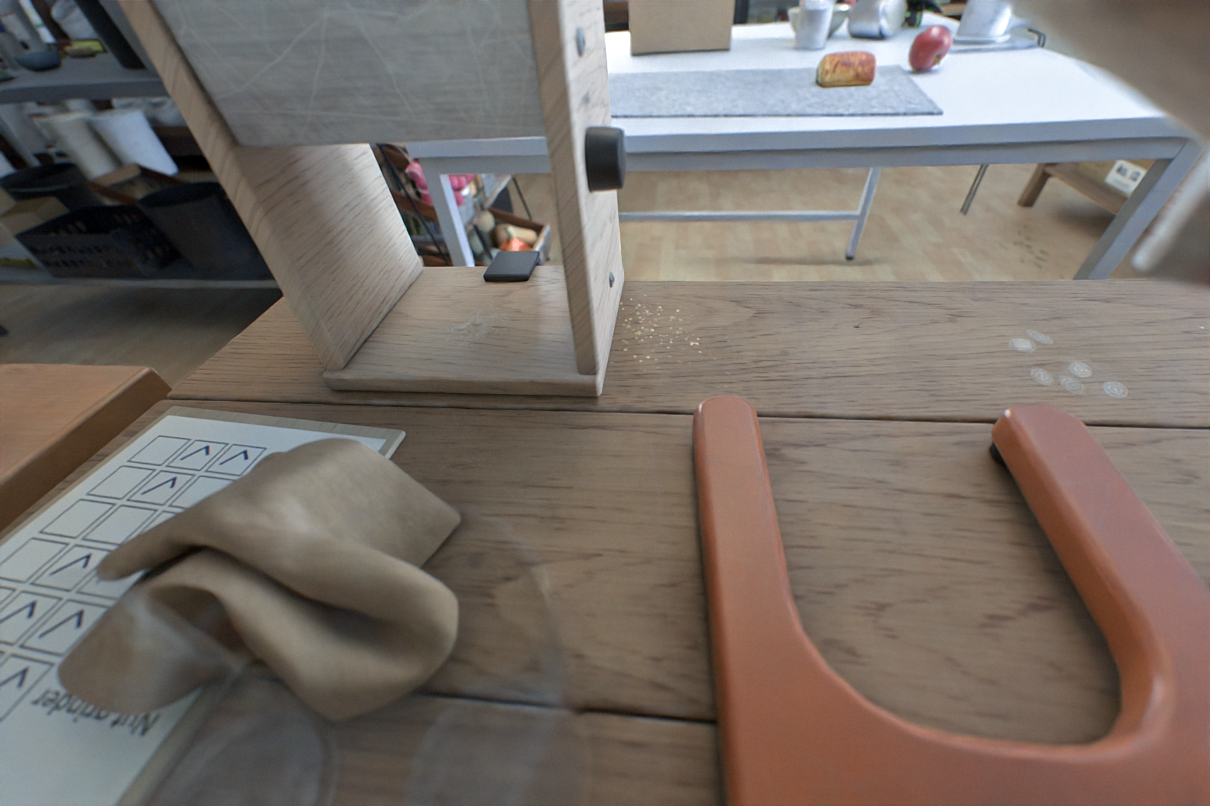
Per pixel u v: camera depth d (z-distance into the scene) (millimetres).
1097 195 2088
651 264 2293
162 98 3421
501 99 196
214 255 1821
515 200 3011
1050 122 696
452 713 169
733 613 163
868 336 313
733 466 209
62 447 290
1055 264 2082
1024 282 349
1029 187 2462
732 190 2923
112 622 164
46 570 216
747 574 173
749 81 1001
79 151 3344
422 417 281
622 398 283
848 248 2195
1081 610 182
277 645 150
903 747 133
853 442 248
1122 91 778
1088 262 855
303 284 261
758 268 2208
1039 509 199
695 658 177
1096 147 718
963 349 298
